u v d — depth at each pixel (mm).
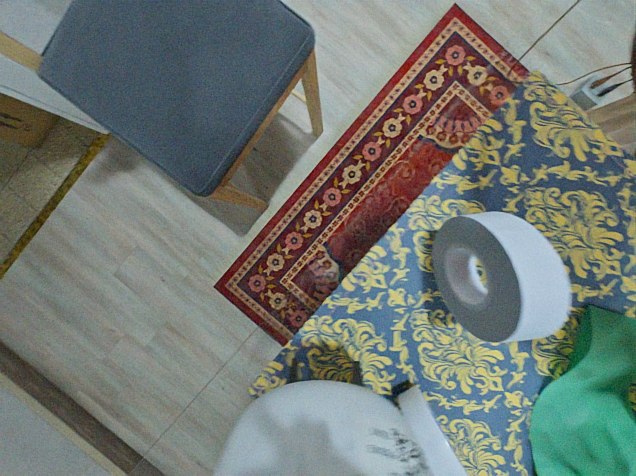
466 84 860
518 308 87
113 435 994
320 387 77
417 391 143
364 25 860
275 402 73
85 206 936
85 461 890
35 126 869
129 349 974
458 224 119
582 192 151
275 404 72
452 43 851
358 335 161
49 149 923
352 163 891
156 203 927
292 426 63
